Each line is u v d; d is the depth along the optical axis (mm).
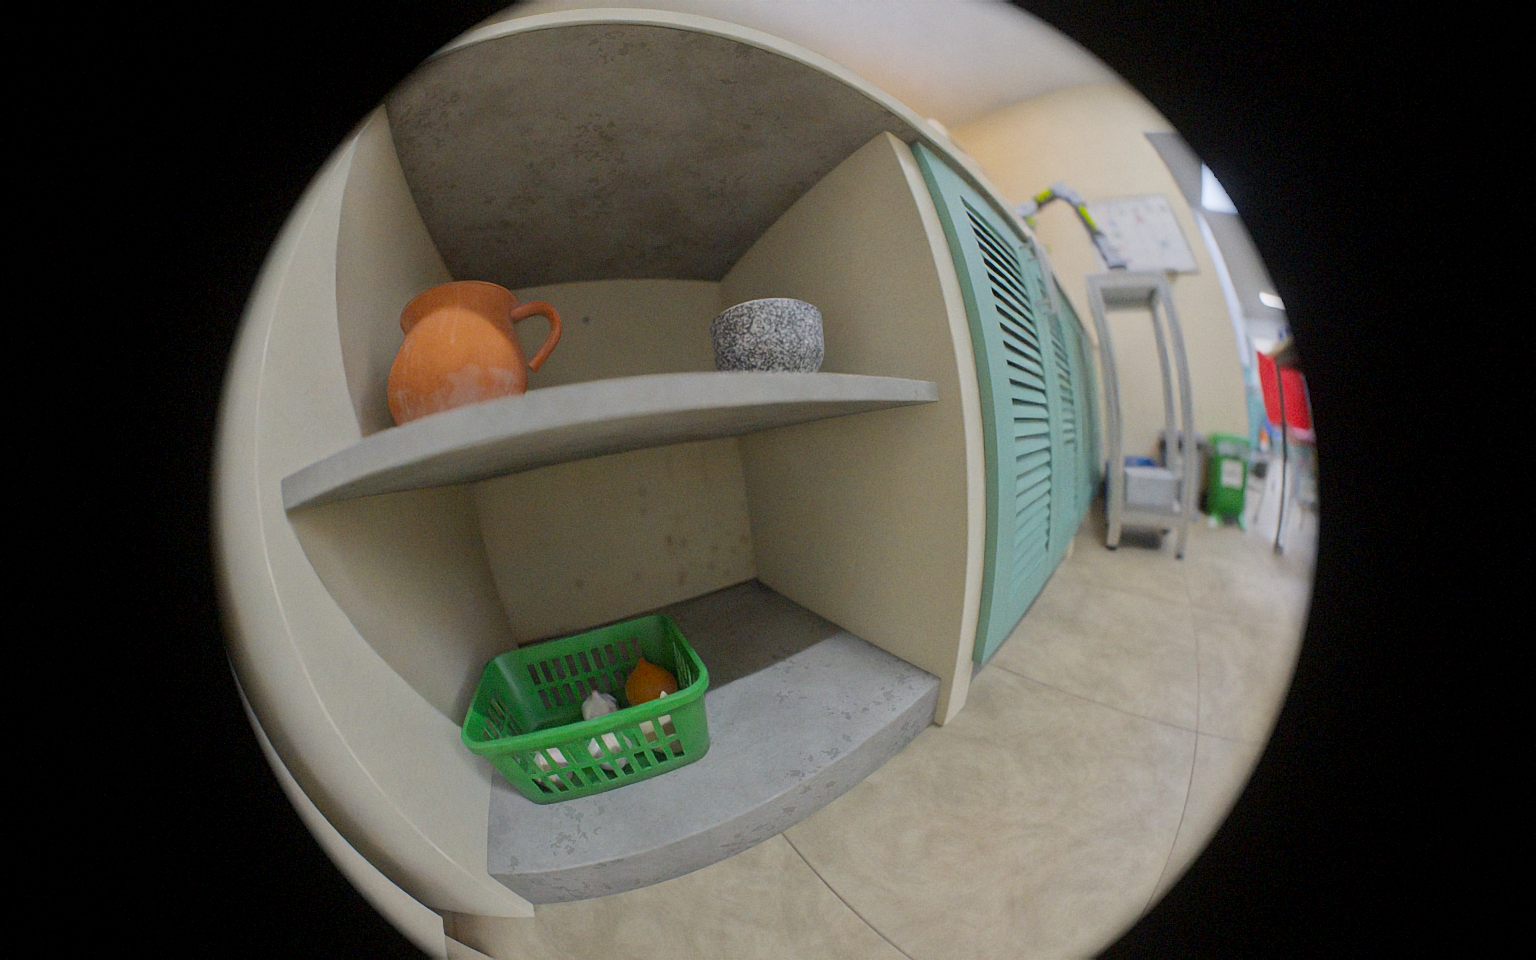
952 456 332
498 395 219
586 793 245
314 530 86
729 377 210
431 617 259
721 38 92
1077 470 667
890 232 309
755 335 296
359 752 62
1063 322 611
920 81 721
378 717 104
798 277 475
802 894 187
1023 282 413
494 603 499
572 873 153
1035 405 437
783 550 702
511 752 200
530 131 147
